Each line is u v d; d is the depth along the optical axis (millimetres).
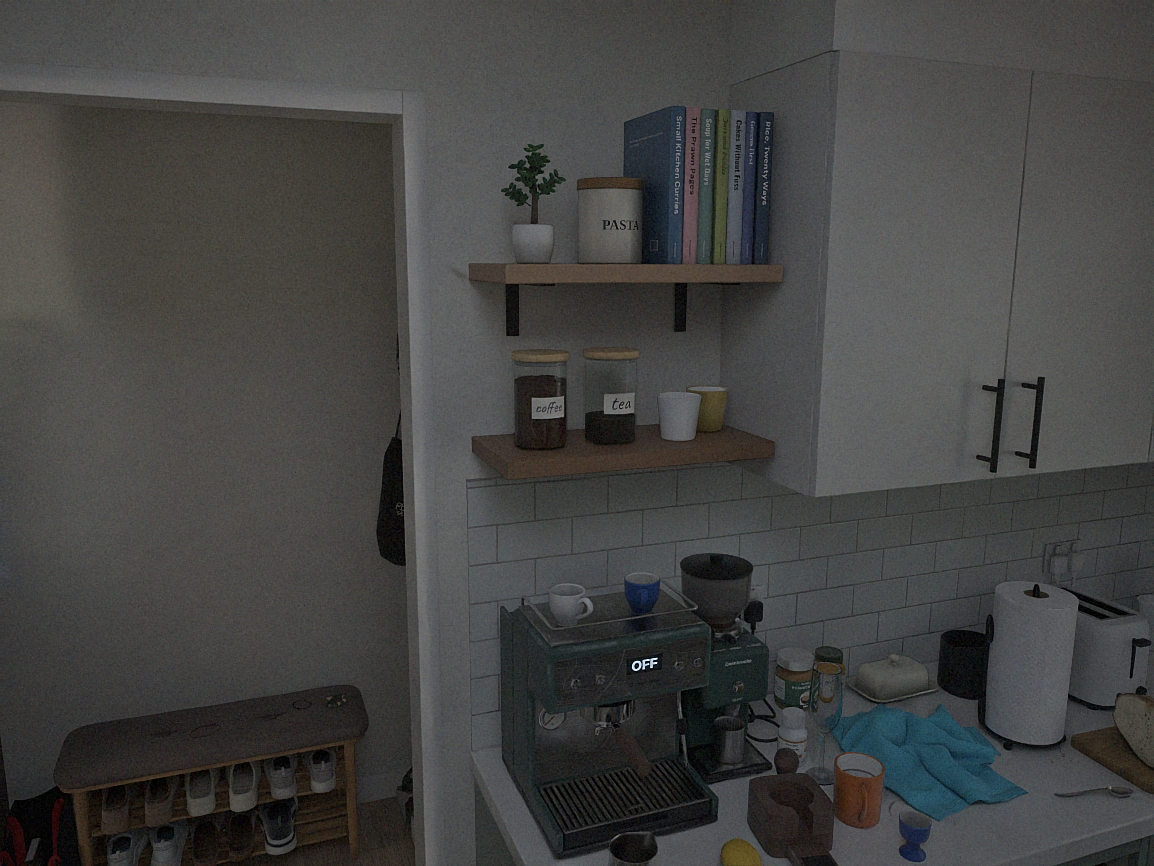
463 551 1662
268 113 1482
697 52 1656
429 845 1742
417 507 1615
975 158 1513
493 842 1618
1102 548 2269
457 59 1505
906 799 1565
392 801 3093
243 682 2877
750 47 1611
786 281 1552
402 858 2799
